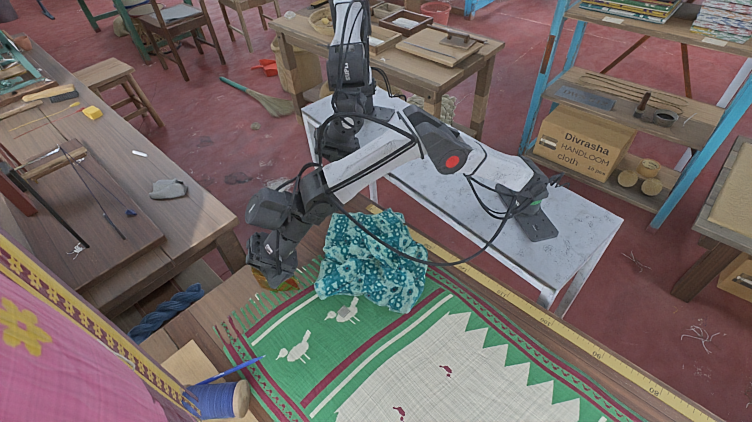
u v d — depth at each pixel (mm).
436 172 1062
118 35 4061
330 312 815
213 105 2990
